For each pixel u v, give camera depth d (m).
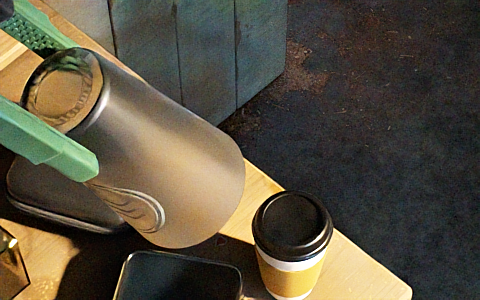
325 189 2.091
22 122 0.579
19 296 0.994
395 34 2.311
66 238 1.028
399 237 2.030
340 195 2.083
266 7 2.031
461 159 2.129
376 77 2.245
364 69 2.257
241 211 1.044
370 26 2.324
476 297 1.959
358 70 2.256
